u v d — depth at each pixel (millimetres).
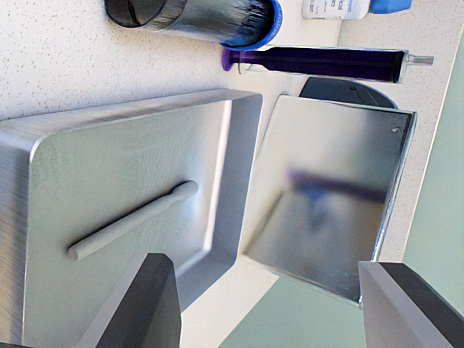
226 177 270
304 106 334
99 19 164
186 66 224
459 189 426
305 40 379
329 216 293
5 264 130
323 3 339
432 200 442
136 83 192
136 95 194
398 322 64
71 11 152
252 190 332
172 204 235
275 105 350
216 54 248
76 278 180
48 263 164
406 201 441
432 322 59
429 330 58
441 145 433
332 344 521
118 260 203
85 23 158
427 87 422
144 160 203
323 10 341
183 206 246
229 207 271
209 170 264
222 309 355
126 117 147
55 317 174
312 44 399
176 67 216
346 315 507
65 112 151
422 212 448
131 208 202
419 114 428
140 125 194
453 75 423
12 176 122
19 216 122
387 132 293
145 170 205
